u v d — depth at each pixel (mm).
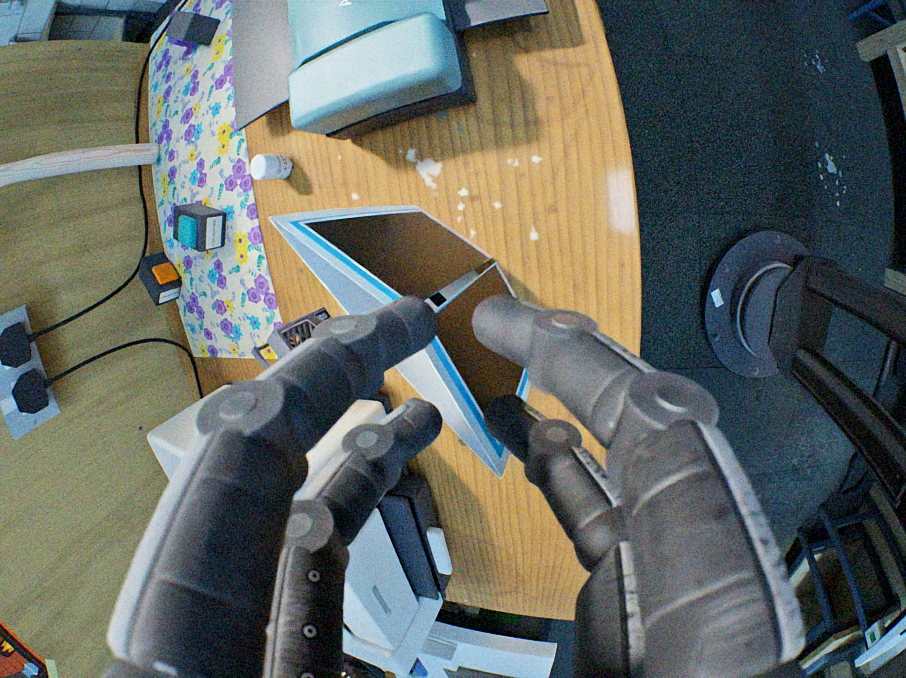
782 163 605
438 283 152
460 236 237
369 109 179
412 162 232
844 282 421
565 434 95
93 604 232
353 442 98
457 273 174
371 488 87
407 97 171
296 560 61
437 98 182
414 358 137
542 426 100
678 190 793
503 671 415
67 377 288
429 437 110
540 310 86
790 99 500
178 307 417
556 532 311
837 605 560
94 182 304
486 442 129
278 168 250
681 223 825
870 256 515
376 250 146
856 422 358
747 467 963
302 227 129
